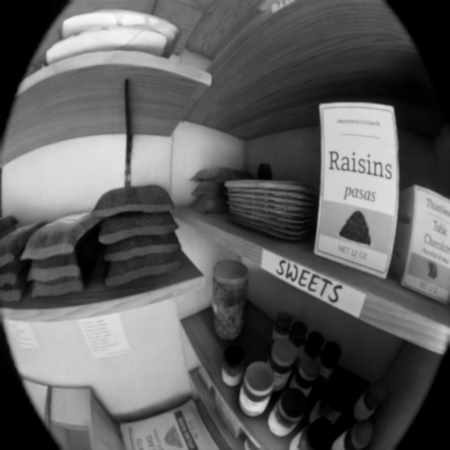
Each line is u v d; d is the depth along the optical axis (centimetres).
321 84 20.4
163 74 16.5
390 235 7.7
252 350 48.1
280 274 15.0
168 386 62.6
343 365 32.5
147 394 53.4
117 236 20.0
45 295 8.7
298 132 45.7
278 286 60.3
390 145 6.4
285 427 18.2
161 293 22.0
